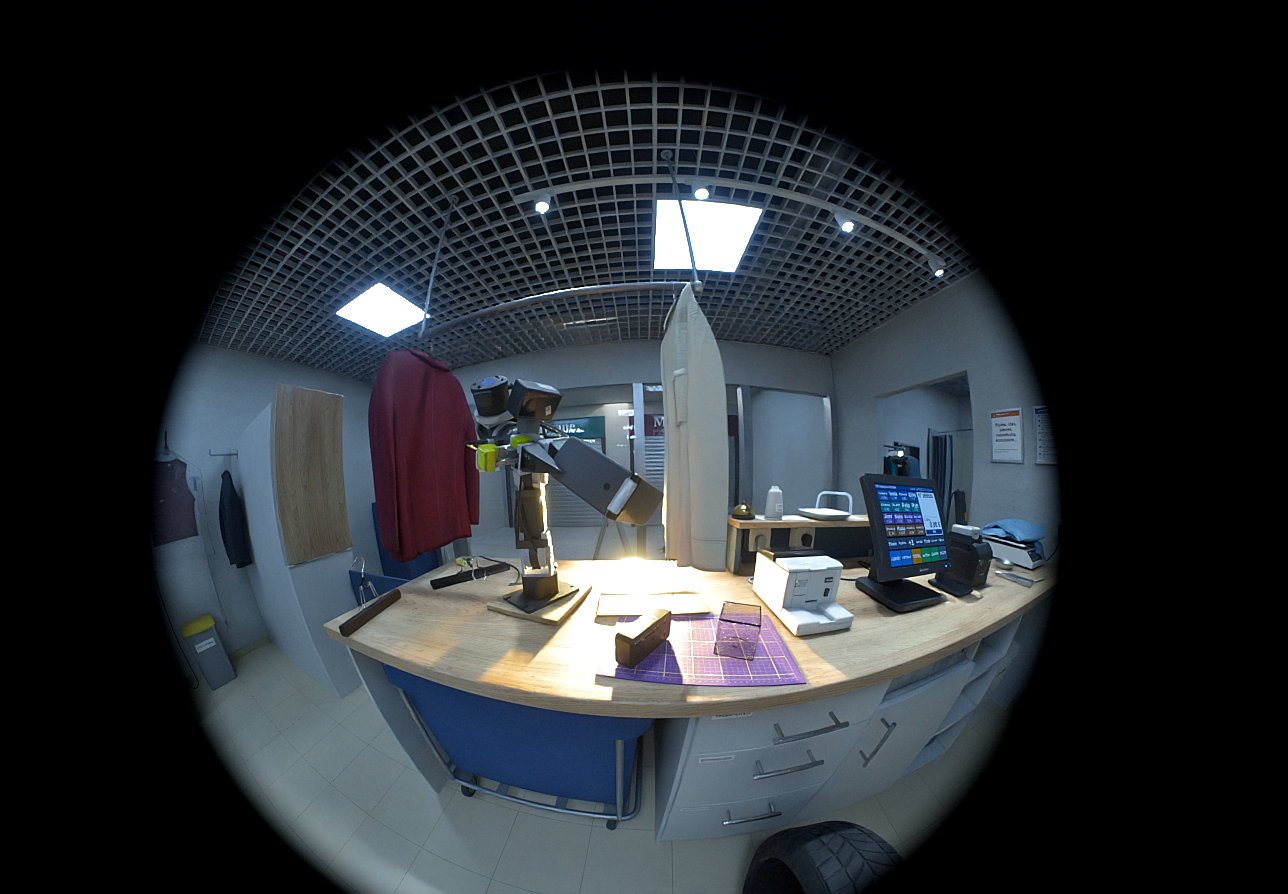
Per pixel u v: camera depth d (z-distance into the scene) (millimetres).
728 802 408
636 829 580
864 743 334
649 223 917
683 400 552
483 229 843
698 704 324
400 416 640
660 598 672
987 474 628
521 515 600
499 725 535
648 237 1019
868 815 341
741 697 318
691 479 526
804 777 368
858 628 409
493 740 563
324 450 1011
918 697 297
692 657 428
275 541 822
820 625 423
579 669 417
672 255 1157
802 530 822
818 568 472
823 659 354
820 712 331
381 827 395
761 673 357
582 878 392
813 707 330
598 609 630
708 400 442
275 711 632
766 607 578
